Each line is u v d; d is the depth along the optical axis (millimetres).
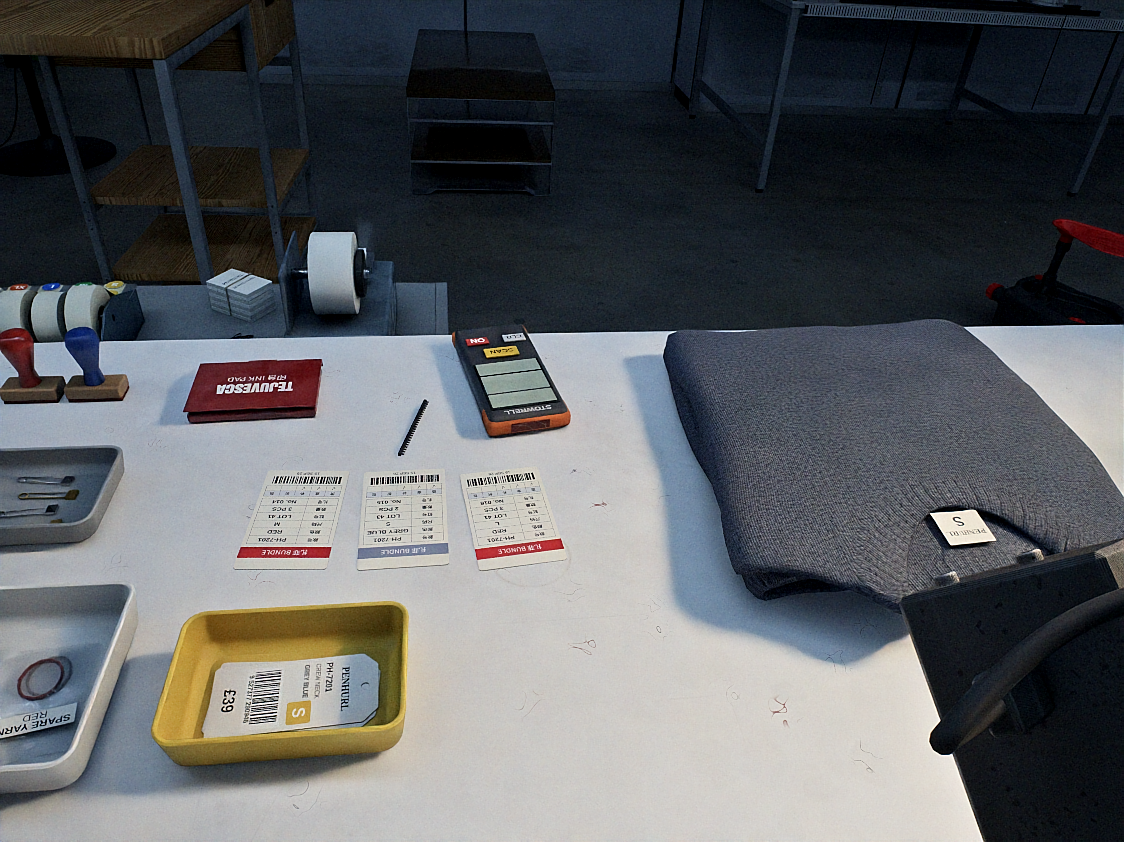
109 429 635
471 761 425
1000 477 579
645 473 627
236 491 585
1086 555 161
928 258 3239
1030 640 146
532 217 3357
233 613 459
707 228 3362
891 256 3234
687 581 537
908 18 3323
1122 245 2442
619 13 4868
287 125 4193
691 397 658
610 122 4538
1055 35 4815
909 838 403
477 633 494
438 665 473
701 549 562
